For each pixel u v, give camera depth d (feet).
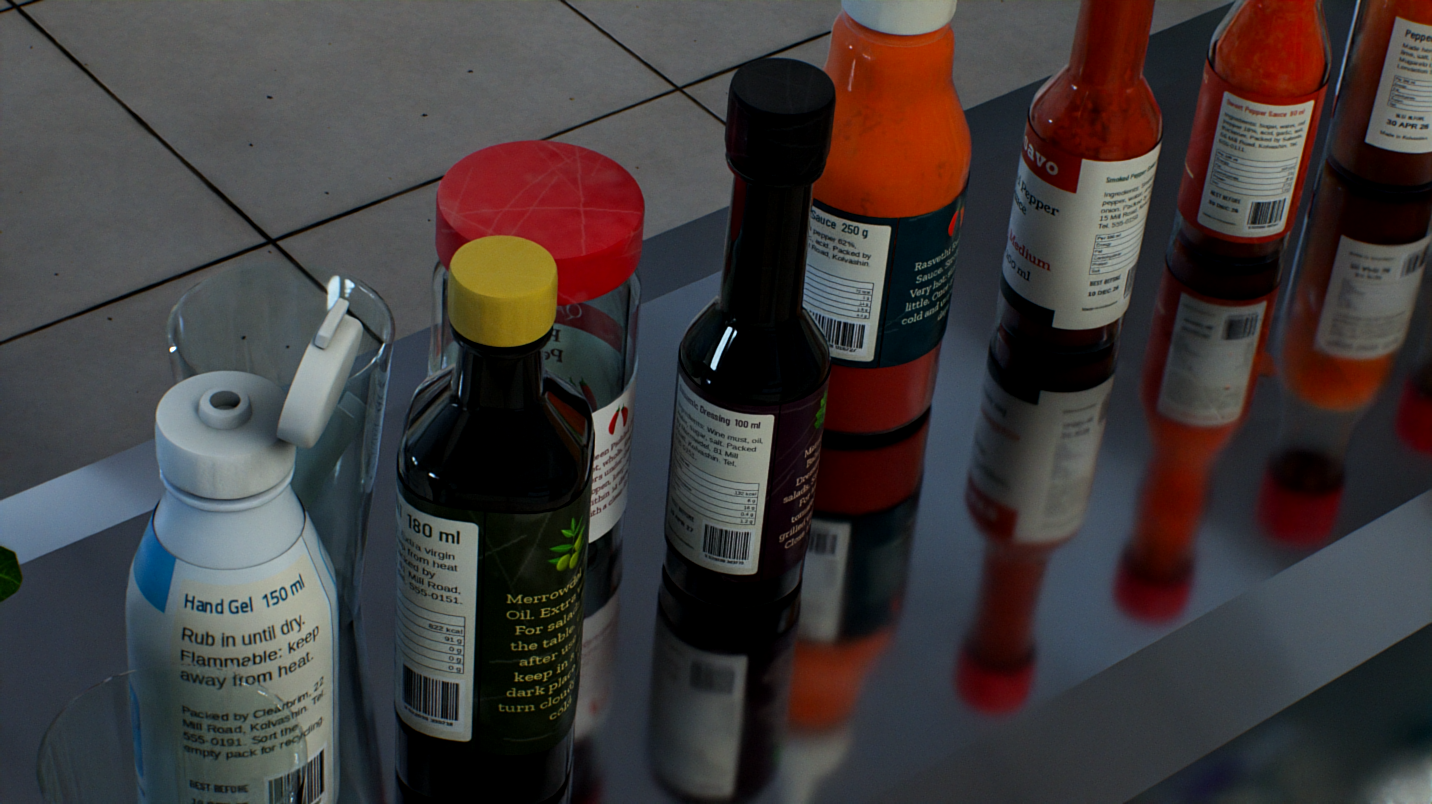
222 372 2.368
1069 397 3.176
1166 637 2.903
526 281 2.370
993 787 2.745
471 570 2.482
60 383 9.402
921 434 3.110
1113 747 2.804
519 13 11.253
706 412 2.741
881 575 2.939
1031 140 3.103
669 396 3.126
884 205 2.904
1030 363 3.216
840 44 2.864
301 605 2.398
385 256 10.035
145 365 9.501
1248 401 3.194
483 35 11.119
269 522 2.359
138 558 2.408
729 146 2.605
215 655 2.380
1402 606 2.993
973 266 3.343
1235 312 3.314
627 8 11.338
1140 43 3.024
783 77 2.594
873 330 2.998
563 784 2.693
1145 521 3.032
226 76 10.782
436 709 2.587
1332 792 2.916
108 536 2.897
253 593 2.367
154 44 10.905
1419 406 3.210
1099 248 3.132
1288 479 3.100
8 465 9.088
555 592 2.508
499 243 2.406
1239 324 3.298
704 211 10.371
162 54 10.859
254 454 2.300
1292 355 3.262
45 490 2.976
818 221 2.939
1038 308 3.191
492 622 2.517
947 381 3.181
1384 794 2.956
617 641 2.840
